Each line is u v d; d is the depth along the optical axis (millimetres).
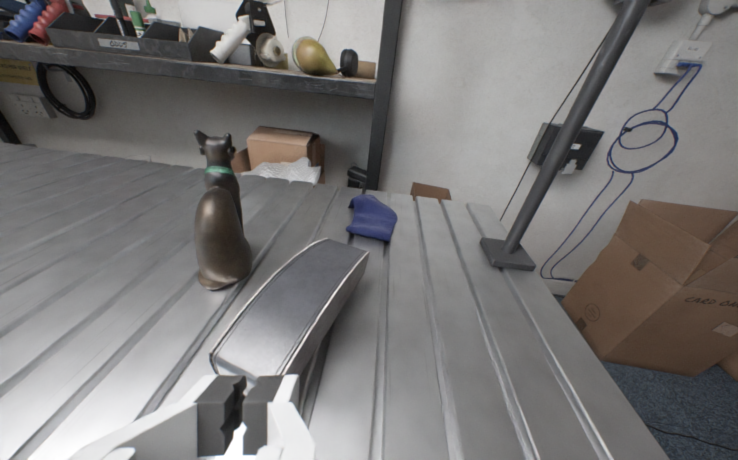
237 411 89
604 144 979
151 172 521
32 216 357
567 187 1084
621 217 1130
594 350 1098
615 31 228
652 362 1025
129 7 831
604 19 790
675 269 842
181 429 74
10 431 163
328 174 1173
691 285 813
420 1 815
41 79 1045
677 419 896
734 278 767
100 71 1038
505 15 810
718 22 766
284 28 892
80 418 172
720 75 832
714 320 873
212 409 78
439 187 1093
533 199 319
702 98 869
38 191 416
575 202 1116
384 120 692
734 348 926
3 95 1139
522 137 998
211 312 251
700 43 767
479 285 320
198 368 206
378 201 476
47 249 305
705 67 825
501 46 853
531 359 239
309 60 617
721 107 877
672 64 800
